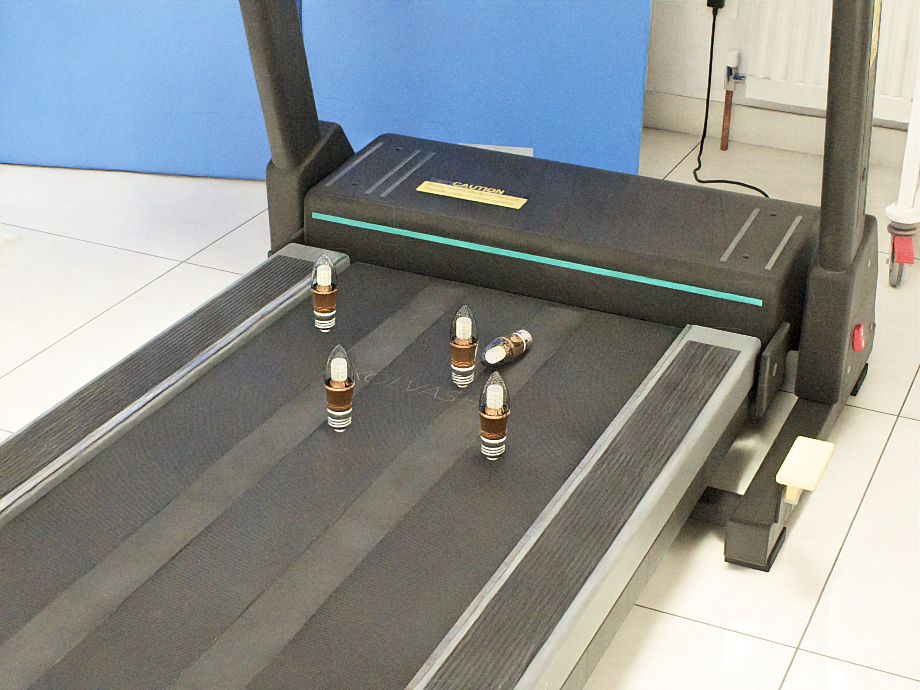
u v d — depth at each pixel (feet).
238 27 9.599
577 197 7.385
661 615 5.925
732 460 6.970
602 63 9.370
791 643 5.782
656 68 10.921
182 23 9.637
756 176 10.251
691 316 6.861
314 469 5.648
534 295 7.152
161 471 5.612
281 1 7.157
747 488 6.322
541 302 6.966
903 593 6.079
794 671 5.634
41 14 9.741
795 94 10.188
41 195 9.683
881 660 5.699
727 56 10.411
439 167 7.699
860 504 6.659
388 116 9.664
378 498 5.481
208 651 4.689
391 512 5.402
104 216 9.392
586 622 4.923
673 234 7.039
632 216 7.202
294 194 7.657
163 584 4.993
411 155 7.817
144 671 4.598
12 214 9.394
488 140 9.628
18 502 5.358
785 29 10.056
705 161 10.488
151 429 5.881
